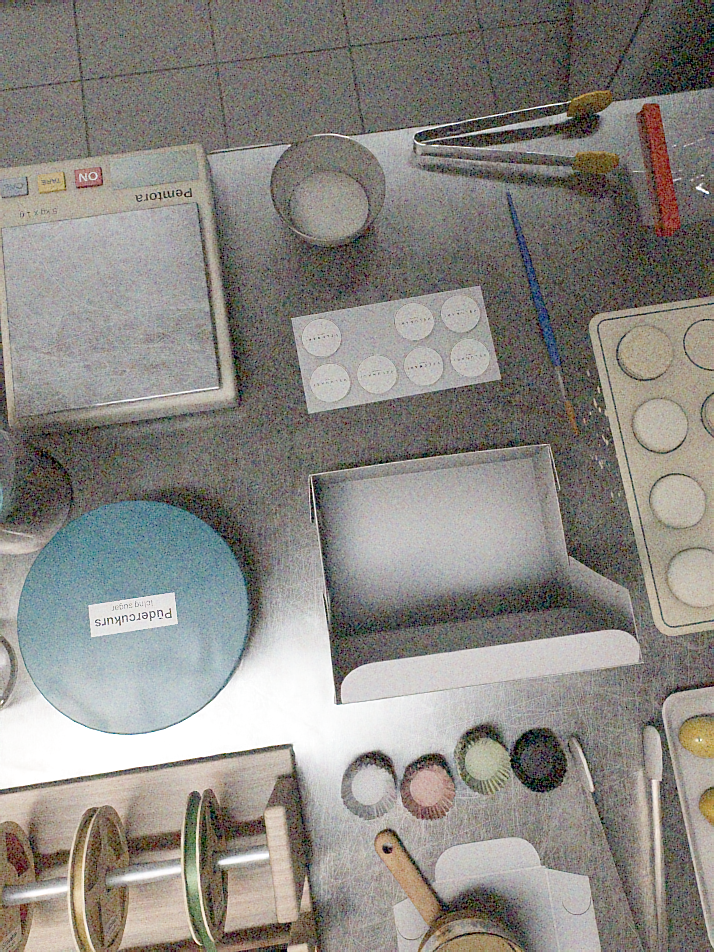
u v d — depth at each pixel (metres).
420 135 0.662
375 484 0.622
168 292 0.603
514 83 1.690
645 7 1.165
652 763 0.567
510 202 0.663
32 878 0.540
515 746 0.589
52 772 0.582
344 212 0.650
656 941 0.567
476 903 0.569
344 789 0.551
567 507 0.621
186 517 0.538
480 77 1.691
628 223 0.664
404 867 0.564
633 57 1.209
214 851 0.512
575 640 0.420
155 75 1.682
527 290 0.653
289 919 0.475
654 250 0.660
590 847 0.578
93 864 0.485
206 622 0.526
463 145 0.675
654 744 0.565
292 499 0.620
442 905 0.569
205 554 0.534
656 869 0.566
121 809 0.563
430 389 0.636
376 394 0.632
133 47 1.693
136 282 0.604
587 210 0.666
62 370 0.591
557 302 0.651
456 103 1.680
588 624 0.516
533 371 0.641
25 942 0.517
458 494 0.621
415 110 1.676
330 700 0.593
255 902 0.553
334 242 0.624
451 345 0.642
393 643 0.531
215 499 0.619
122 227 0.612
